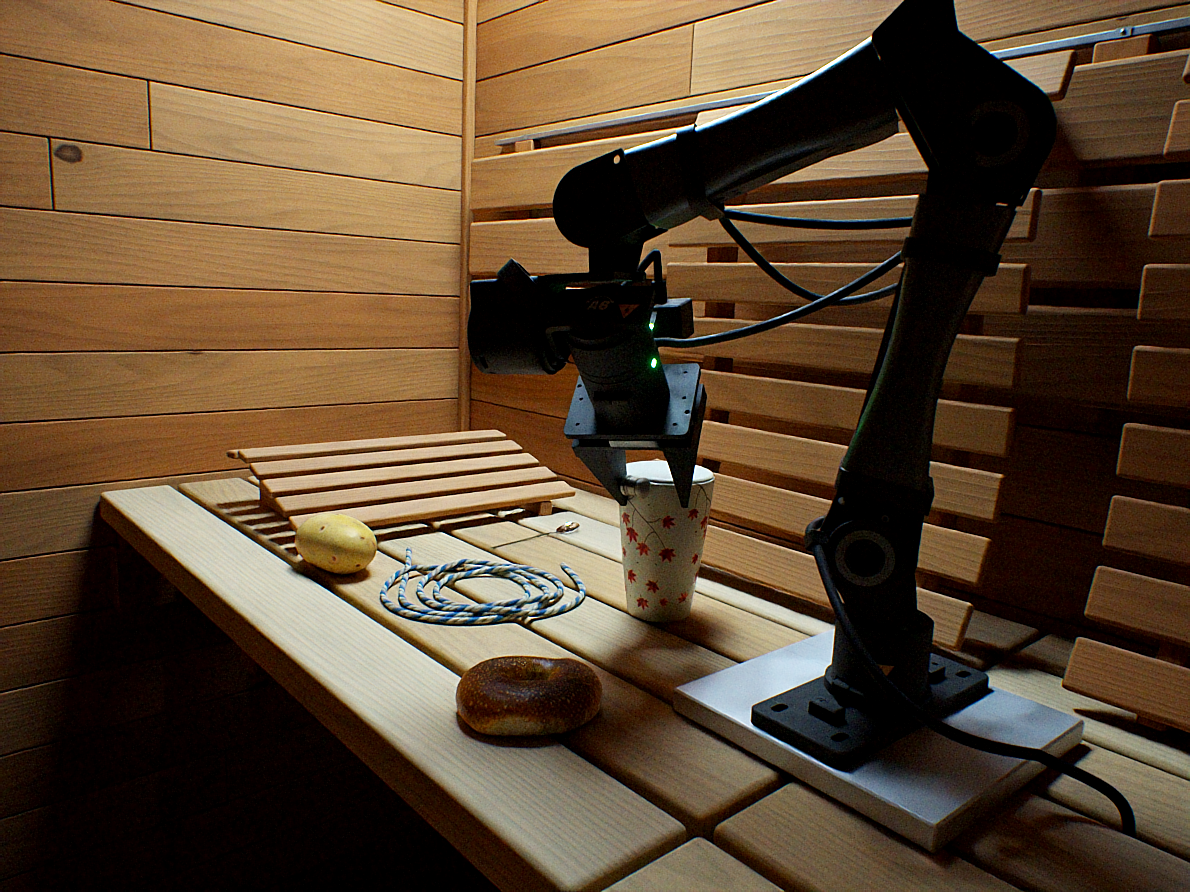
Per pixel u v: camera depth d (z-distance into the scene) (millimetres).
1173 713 590
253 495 1172
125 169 1122
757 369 1039
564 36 1252
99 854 1235
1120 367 710
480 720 563
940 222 516
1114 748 595
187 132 1164
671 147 561
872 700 569
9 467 1088
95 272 1118
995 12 798
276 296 1279
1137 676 612
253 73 1208
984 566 712
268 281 1267
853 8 905
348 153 1318
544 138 1290
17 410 1085
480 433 1269
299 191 1277
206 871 1346
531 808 490
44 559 1130
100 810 1226
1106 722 625
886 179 770
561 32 1256
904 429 540
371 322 1386
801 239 832
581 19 1222
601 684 650
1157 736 607
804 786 525
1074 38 733
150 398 1185
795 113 532
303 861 1457
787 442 869
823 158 569
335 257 1330
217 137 1190
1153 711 597
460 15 1406
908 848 469
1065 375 742
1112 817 509
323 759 1452
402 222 1395
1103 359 719
